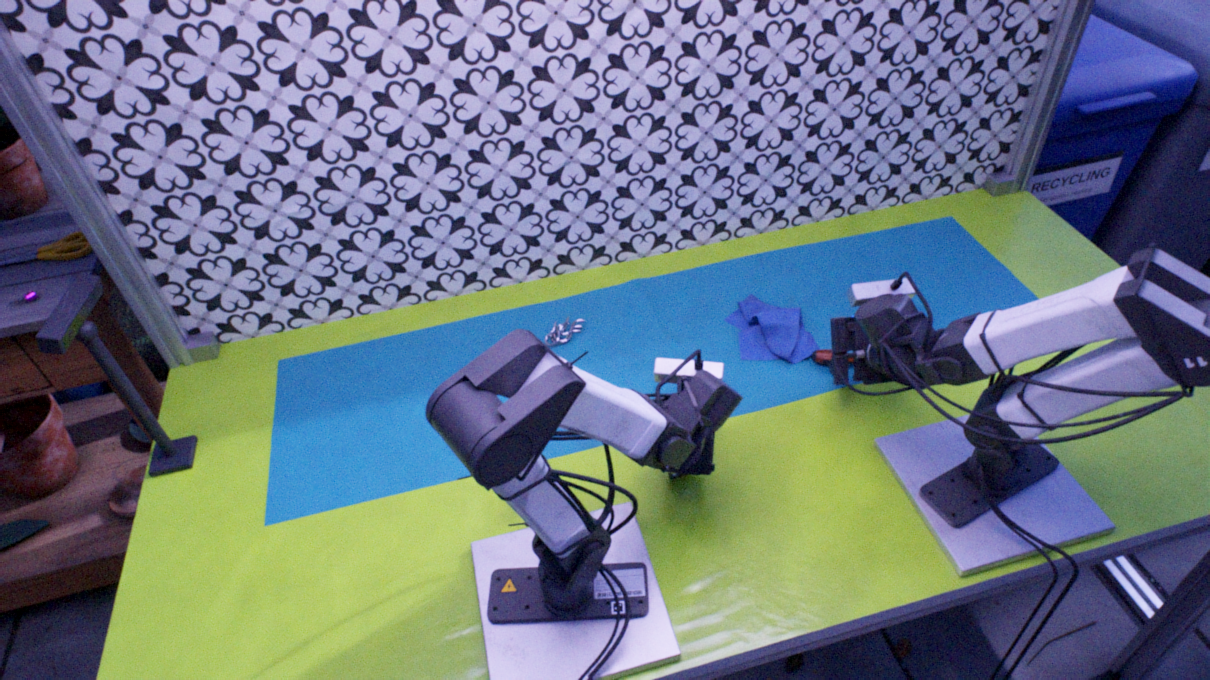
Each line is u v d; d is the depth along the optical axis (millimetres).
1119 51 1715
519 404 665
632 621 939
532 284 1452
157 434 1135
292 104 1133
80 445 1926
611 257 1475
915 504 1049
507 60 1174
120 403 2027
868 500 1067
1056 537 994
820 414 1185
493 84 1192
